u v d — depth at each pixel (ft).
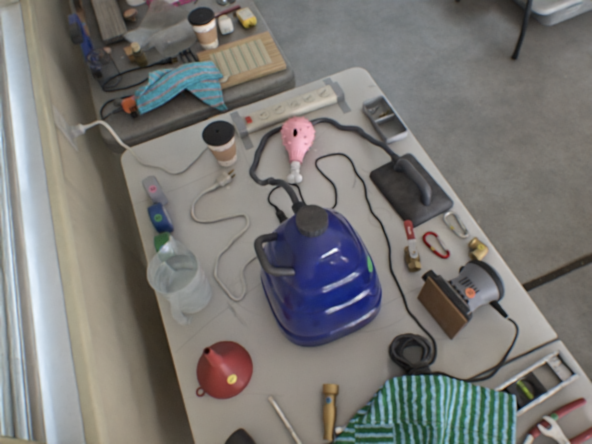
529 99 7.391
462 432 2.844
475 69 7.818
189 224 3.877
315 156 4.122
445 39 8.245
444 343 3.212
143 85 4.771
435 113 7.412
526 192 6.547
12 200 2.875
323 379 3.161
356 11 8.839
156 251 3.533
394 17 8.659
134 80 4.820
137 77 4.839
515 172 6.728
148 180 3.846
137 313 4.018
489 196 6.565
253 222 3.834
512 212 6.407
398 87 7.762
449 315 3.057
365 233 3.694
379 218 3.752
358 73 4.594
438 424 2.771
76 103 4.814
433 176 3.910
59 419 2.341
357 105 4.383
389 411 2.888
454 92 7.601
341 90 4.372
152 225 3.904
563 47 7.901
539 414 2.941
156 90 4.417
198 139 4.339
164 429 3.524
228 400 3.145
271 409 3.093
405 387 2.894
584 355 5.395
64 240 2.877
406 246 3.513
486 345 3.182
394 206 3.756
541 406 2.963
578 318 5.612
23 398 2.257
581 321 5.591
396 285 3.454
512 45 8.028
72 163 3.870
